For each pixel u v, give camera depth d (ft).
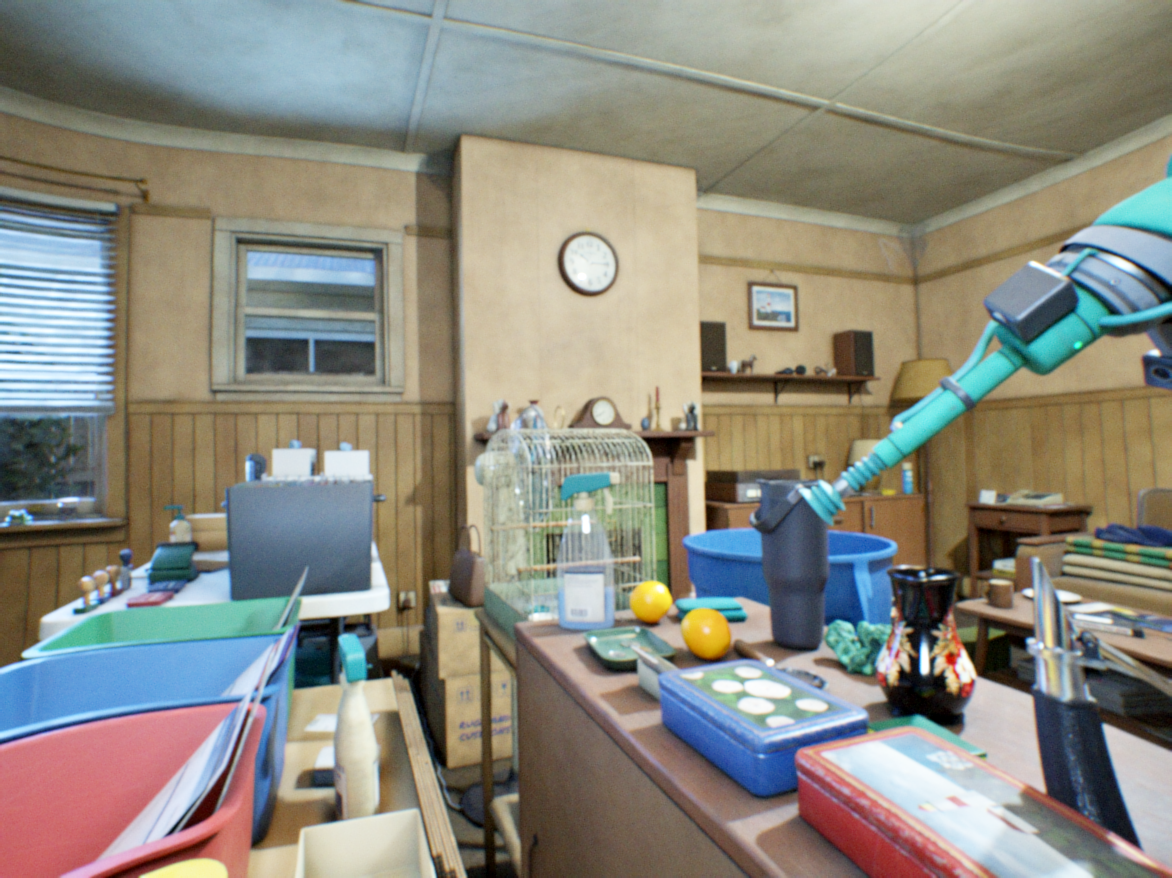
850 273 14.793
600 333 11.358
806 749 1.554
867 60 8.645
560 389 11.054
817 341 14.435
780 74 9.010
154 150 10.039
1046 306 1.151
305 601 4.703
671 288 11.889
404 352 11.292
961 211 14.123
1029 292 1.172
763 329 13.898
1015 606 7.543
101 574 4.577
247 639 3.433
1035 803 1.303
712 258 13.498
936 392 1.358
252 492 4.709
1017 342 1.227
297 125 10.111
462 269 10.625
